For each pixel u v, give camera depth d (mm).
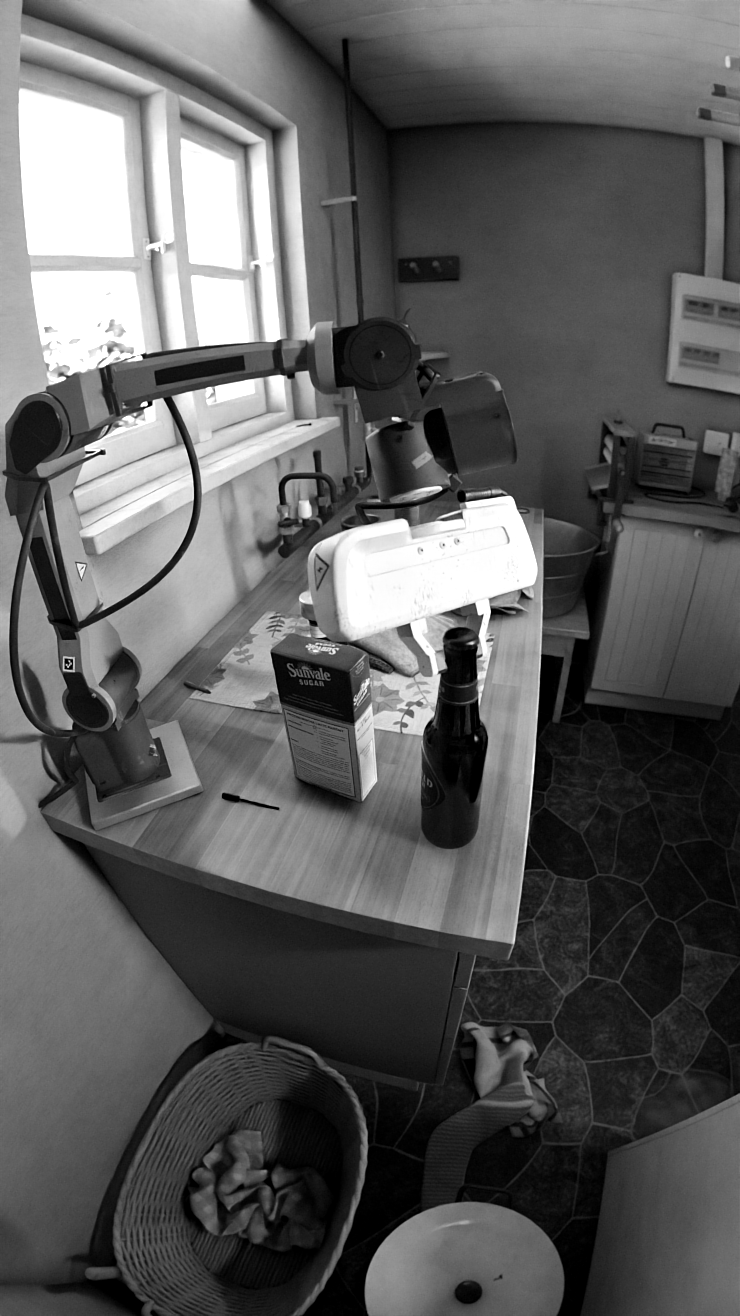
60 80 363
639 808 1609
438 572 389
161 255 686
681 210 1182
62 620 463
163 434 852
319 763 562
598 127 1087
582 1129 852
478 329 1659
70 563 443
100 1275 432
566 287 1481
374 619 364
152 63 438
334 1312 558
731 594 1590
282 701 539
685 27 458
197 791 588
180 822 556
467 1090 965
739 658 1706
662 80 713
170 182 604
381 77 894
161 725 676
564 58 716
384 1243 548
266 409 1183
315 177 926
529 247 1431
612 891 1368
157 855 518
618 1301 420
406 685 746
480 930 438
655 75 699
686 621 1701
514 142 1205
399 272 1587
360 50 745
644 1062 955
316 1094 901
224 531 910
